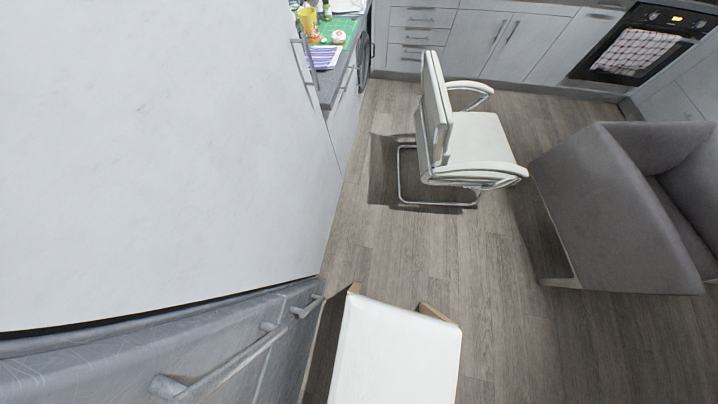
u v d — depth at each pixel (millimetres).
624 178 673
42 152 133
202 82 258
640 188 629
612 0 1077
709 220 683
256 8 330
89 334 186
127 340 196
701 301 912
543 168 1035
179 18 216
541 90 1781
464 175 976
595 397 800
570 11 1187
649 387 778
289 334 630
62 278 150
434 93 720
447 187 1424
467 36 1484
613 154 713
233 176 341
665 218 565
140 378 186
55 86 135
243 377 386
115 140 178
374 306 704
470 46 1543
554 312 999
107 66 164
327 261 1235
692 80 1131
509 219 1274
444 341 626
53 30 129
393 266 1192
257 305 426
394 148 1631
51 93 134
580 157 837
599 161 759
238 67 314
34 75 124
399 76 2019
